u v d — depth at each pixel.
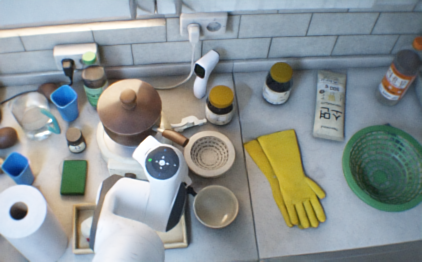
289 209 1.327
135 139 1.237
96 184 1.353
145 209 1.007
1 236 1.267
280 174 1.379
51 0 0.791
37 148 1.396
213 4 0.842
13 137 1.362
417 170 1.365
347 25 1.414
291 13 1.350
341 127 1.452
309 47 1.491
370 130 1.387
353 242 1.306
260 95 1.515
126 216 1.014
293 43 1.468
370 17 1.390
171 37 1.393
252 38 1.431
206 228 1.309
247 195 1.358
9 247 1.254
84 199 1.330
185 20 1.279
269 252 1.285
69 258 1.251
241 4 0.848
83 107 1.467
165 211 1.006
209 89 1.517
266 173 1.391
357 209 1.352
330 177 1.395
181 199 1.028
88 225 1.220
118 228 0.815
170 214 1.010
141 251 0.752
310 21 1.386
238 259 1.273
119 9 0.829
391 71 1.410
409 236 1.319
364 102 1.522
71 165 1.357
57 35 1.331
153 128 1.234
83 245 1.264
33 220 1.058
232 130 1.453
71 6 0.809
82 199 1.330
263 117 1.479
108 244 0.762
